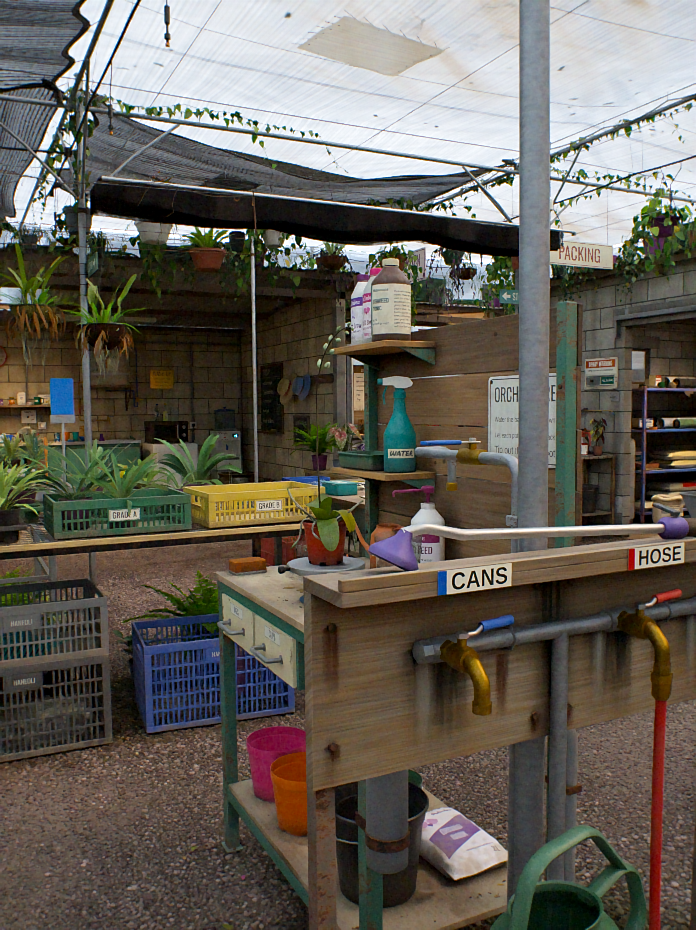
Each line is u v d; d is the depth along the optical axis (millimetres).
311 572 1820
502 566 1113
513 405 1824
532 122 1253
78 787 2679
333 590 1029
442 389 2088
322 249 6941
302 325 8771
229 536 3127
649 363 9145
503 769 2801
